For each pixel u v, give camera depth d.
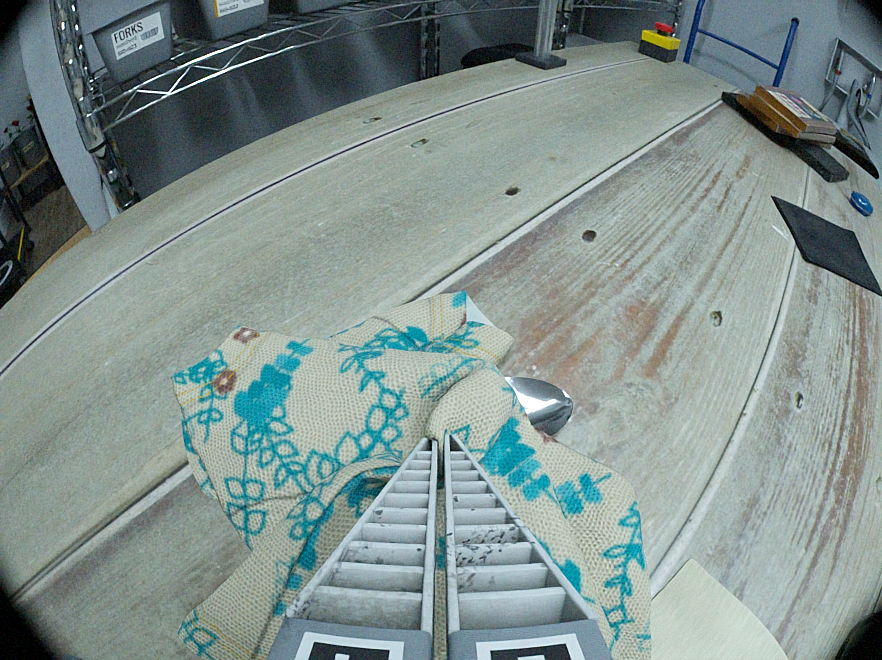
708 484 0.169
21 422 0.166
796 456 0.173
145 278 0.251
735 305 0.246
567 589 0.062
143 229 0.288
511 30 1.268
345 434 0.162
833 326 0.236
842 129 0.821
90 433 0.173
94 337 0.215
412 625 0.061
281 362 0.179
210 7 0.347
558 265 0.263
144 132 0.671
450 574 0.068
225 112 0.795
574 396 0.203
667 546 0.152
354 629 0.051
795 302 0.250
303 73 0.877
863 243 0.321
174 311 0.232
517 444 0.169
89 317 0.226
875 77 0.616
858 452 0.167
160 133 0.703
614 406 0.199
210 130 0.794
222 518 0.156
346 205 0.300
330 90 0.965
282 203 0.303
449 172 0.331
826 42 0.758
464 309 0.223
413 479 0.119
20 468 0.146
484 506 0.103
